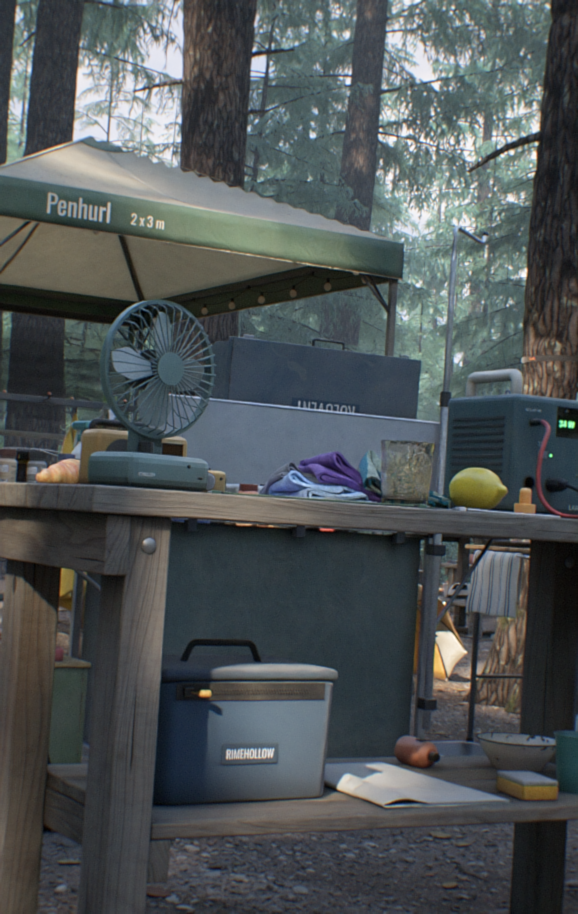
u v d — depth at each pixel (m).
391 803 2.441
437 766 2.872
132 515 2.166
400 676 4.038
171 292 9.564
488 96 24.188
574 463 2.844
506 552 5.433
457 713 6.535
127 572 2.158
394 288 7.307
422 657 4.035
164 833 2.190
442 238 47.644
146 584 2.172
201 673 2.345
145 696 2.169
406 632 4.049
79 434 3.808
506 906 3.219
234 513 2.217
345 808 2.393
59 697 3.635
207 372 2.314
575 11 6.999
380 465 2.603
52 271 9.415
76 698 3.655
